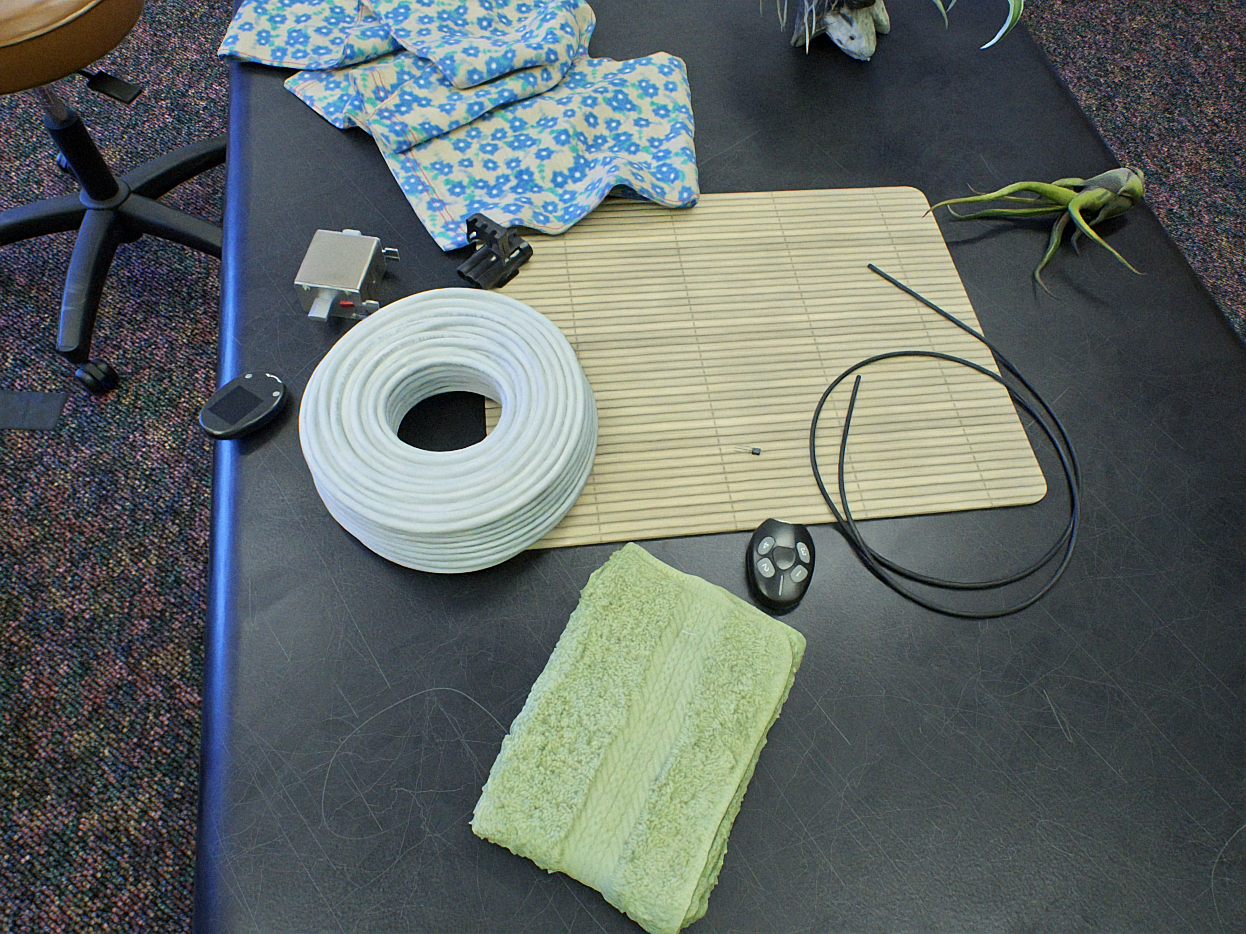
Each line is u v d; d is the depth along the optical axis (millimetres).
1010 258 666
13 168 1674
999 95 770
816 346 603
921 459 561
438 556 479
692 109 729
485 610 492
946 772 464
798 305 621
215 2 1981
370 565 502
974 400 589
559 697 444
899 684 487
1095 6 2229
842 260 647
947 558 530
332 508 488
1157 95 2054
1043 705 487
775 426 567
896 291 635
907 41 800
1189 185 1895
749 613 479
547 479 475
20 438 1379
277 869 420
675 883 399
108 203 1435
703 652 460
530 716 437
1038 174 719
